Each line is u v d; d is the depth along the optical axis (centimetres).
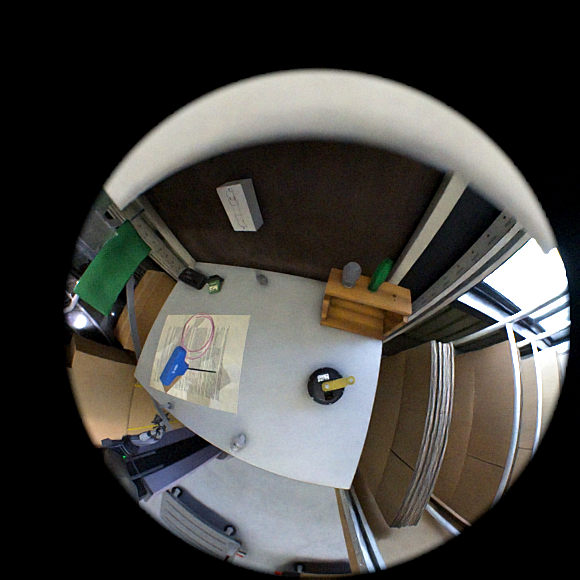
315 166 17.3
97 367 20.6
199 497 55.4
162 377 18.2
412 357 49.9
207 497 57.5
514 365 21.3
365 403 32.7
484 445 23.0
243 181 19.5
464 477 22.3
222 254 46.3
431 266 30.3
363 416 31.4
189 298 44.1
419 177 13.8
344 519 37.0
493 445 19.4
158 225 27.9
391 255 31.1
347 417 31.4
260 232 34.4
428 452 26.3
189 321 40.4
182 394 31.0
